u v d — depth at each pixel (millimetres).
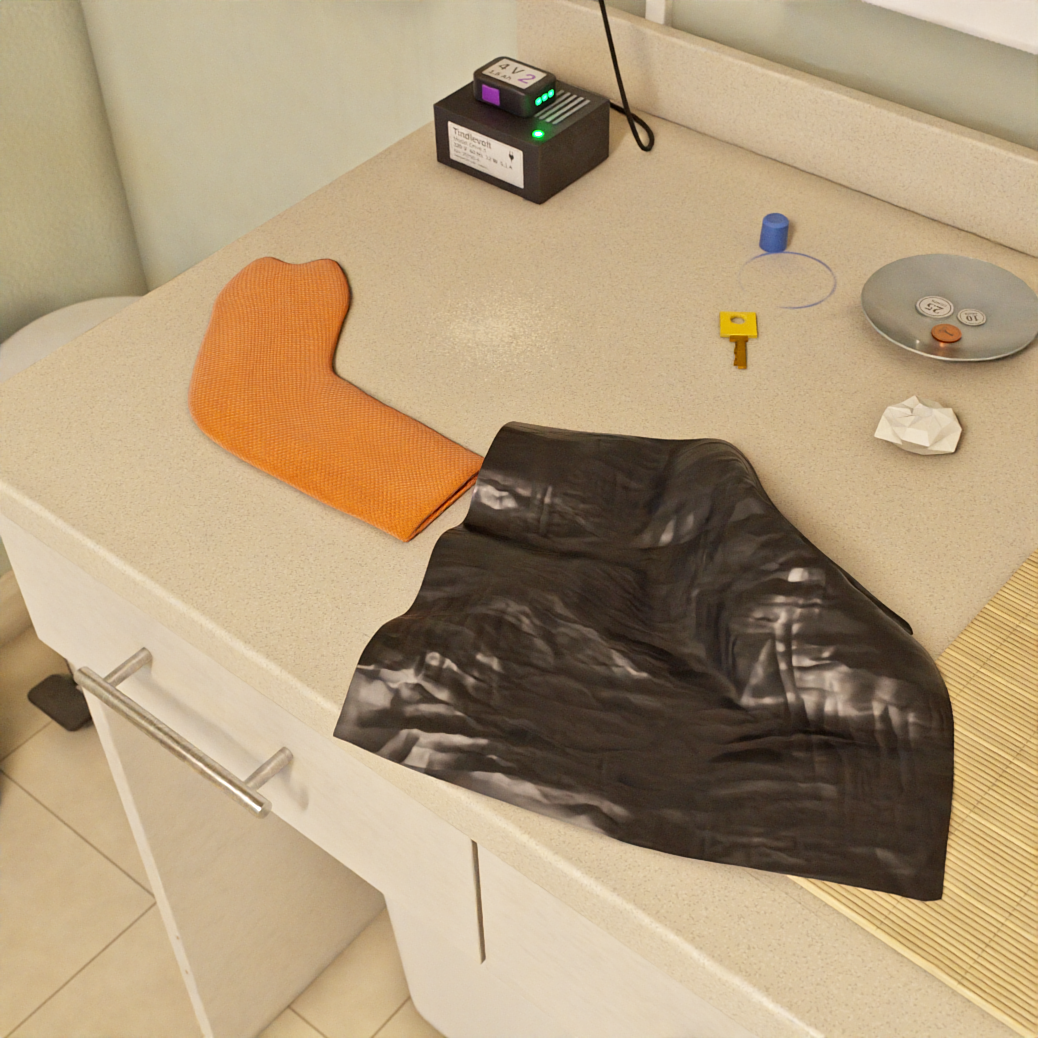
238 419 931
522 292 1034
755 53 1146
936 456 906
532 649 780
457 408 948
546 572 804
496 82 1101
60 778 1861
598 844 716
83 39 1716
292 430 922
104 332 1013
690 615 807
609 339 994
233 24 1537
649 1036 811
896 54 1069
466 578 810
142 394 965
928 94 1071
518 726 752
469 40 1334
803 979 664
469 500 888
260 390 950
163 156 1760
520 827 724
